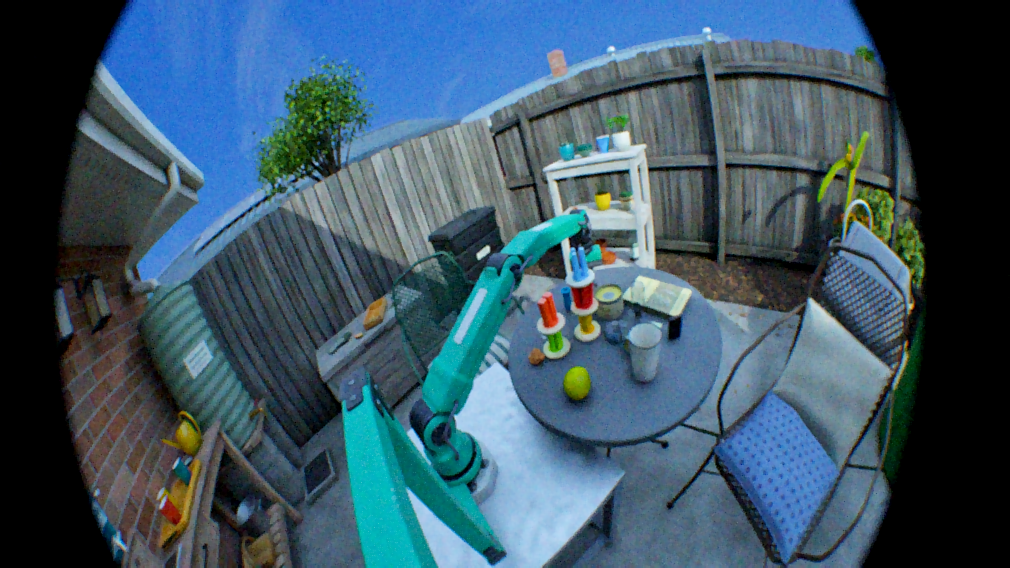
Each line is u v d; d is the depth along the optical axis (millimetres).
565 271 2584
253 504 814
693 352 500
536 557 407
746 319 1150
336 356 1558
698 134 1436
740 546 413
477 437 724
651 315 661
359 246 2064
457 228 2119
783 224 1115
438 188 2542
